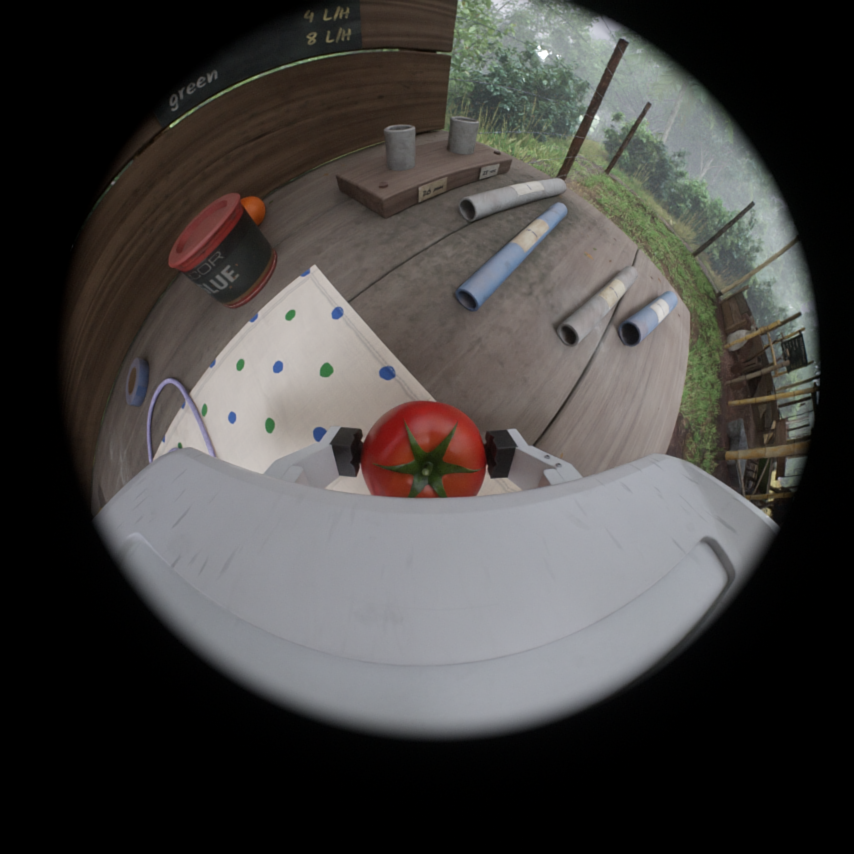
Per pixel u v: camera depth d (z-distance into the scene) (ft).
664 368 0.495
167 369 0.370
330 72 0.284
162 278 0.398
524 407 0.430
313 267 0.495
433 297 0.492
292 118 0.389
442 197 0.626
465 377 0.441
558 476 0.192
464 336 0.468
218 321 0.437
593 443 0.412
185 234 0.255
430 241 0.550
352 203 0.597
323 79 0.301
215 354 0.408
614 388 0.457
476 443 0.273
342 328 0.448
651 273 0.645
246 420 0.366
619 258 0.631
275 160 0.504
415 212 0.589
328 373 0.416
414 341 0.457
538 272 0.546
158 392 0.331
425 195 0.574
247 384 0.389
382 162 0.571
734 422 2.821
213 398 0.368
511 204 0.585
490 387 0.438
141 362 0.319
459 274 0.514
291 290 0.471
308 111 0.404
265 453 0.351
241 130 0.283
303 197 0.615
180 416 0.333
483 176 0.661
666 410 0.449
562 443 0.410
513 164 0.794
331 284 0.481
